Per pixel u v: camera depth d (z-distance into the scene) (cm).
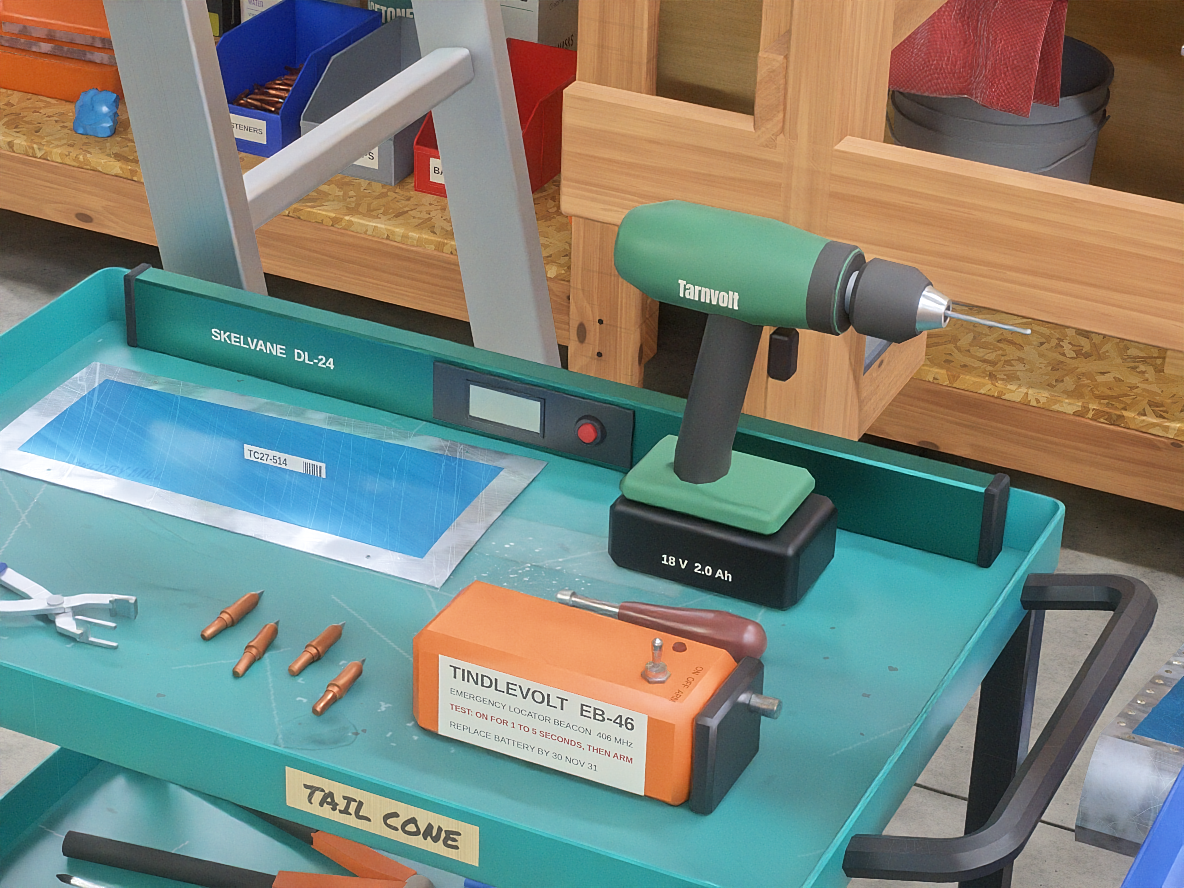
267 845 197.7
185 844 197.5
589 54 329.6
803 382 181.2
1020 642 168.8
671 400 174.1
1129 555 334.9
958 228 171.6
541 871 137.8
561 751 146.4
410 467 175.6
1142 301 168.3
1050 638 318.2
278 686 154.3
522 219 225.4
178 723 144.4
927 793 291.2
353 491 172.5
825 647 159.5
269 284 392.9
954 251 172.4
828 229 175.6
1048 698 307.4
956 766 295.6
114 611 159.3
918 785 292.8
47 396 182.3
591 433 174.9
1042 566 164.1
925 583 165.9
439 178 365.4
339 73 377.2
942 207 171.5
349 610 161.4
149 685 154.0
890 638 160.5
